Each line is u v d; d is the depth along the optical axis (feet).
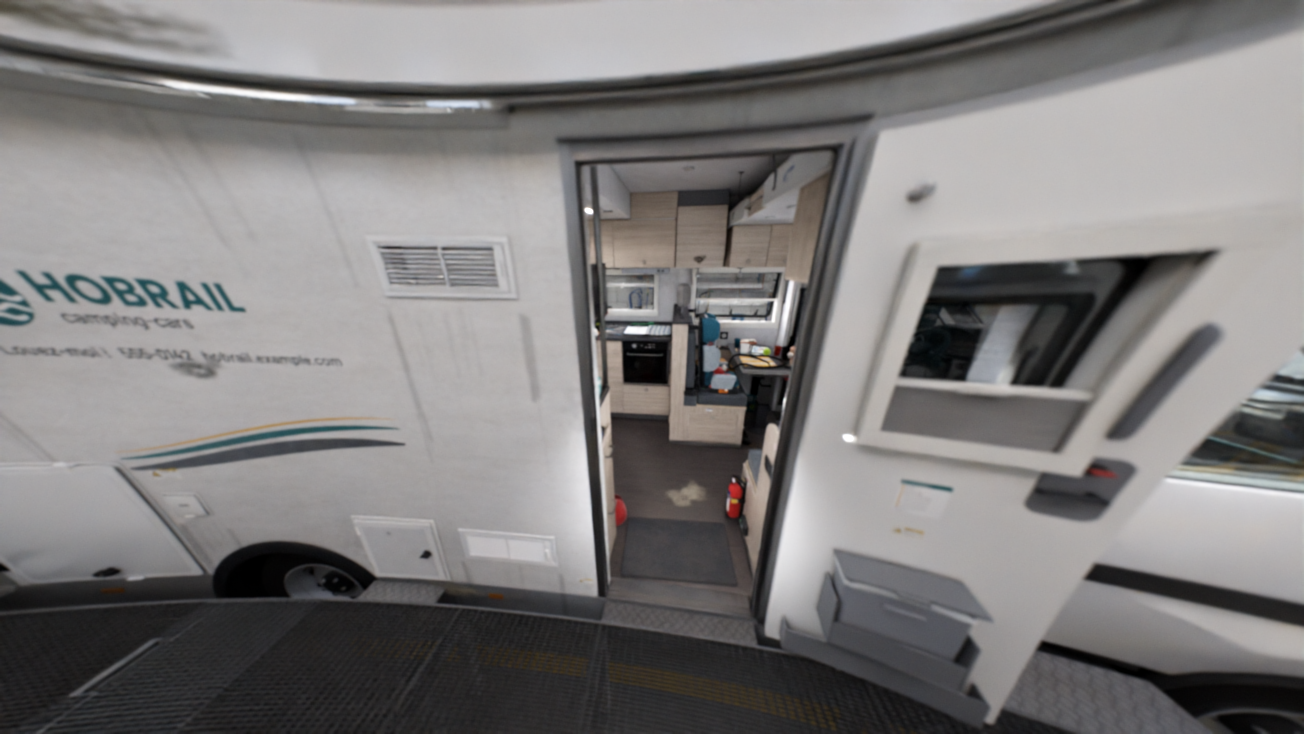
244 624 4.952
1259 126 2.033
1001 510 3.012
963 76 2.333
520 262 3.151
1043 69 2.303
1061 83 2.160
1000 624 3.425
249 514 5.083
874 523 3.388
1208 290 2.179
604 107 2.603
